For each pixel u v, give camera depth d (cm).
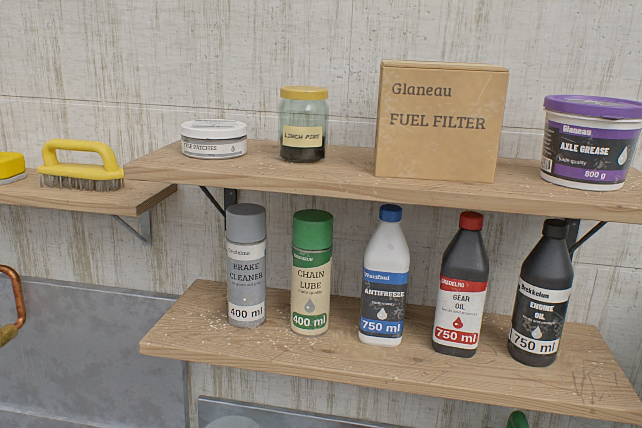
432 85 67.6
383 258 79.5
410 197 67.9
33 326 113.6
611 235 88.4
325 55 87.4
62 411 120.2
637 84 80.4
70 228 107.4
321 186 69.6
